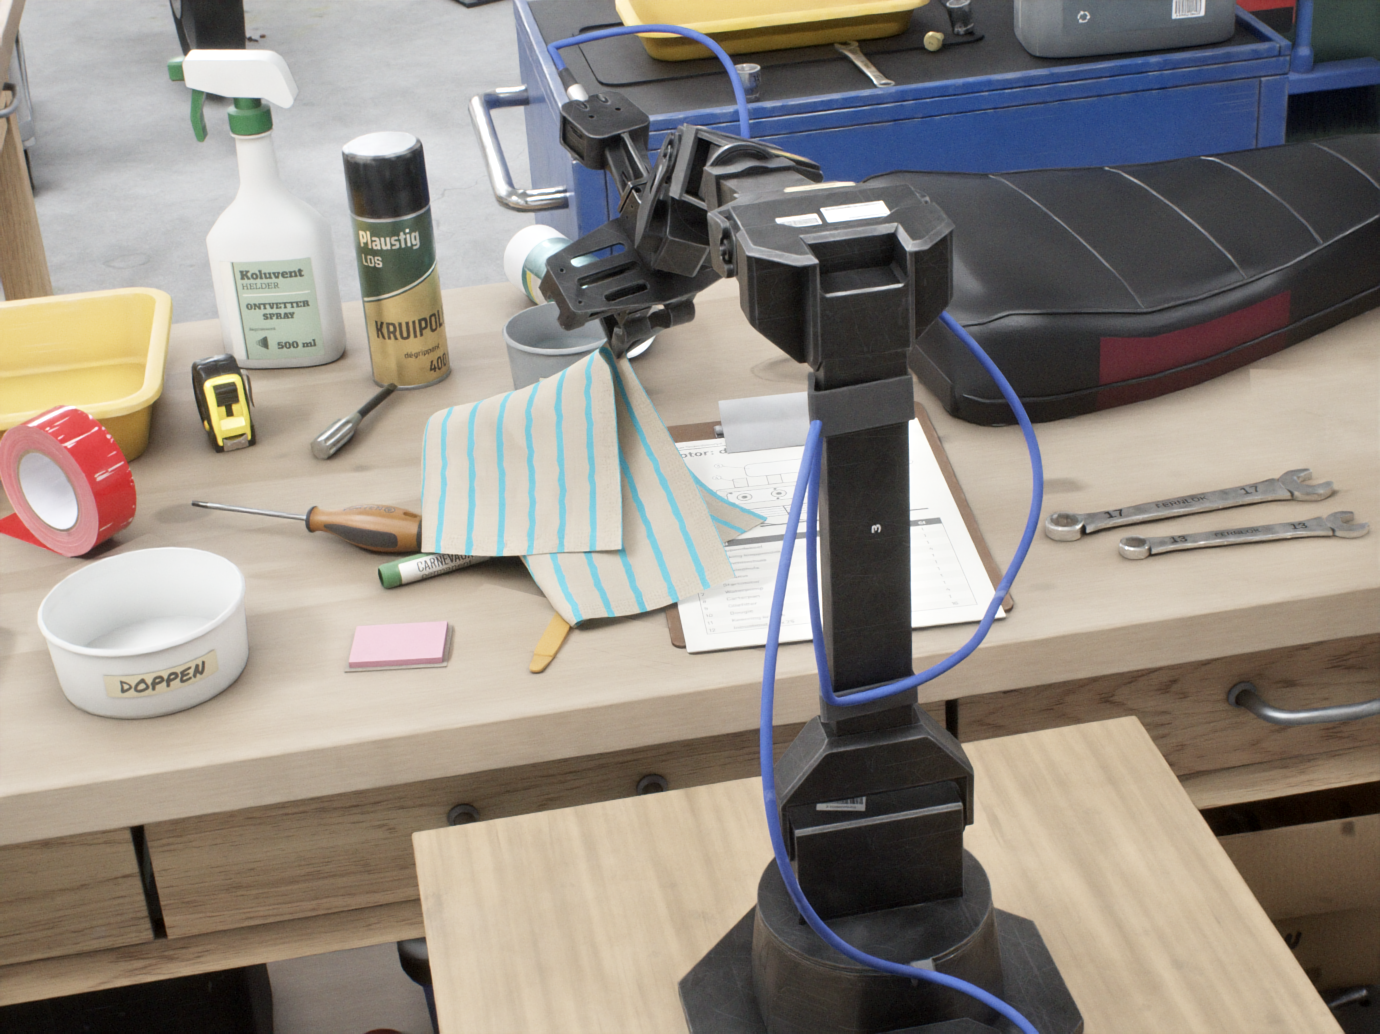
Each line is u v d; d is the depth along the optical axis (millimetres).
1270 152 1969
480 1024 1263
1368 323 1883
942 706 1571
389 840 1540
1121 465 1695
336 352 1933
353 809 1523
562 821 1422
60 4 6053
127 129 5128
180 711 1480
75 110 5268
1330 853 2064
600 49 2280
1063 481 1679
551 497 1576
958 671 1499
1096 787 1419
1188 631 1518
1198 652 1527
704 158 1333
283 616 1577
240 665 1510
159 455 1804
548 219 2390
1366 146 1947
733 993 1259
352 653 1518
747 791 1437
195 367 1796
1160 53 2166
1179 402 1778
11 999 1551
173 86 5381
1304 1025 1223
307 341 1917
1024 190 1935
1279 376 1808
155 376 1789
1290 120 3672
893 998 1166
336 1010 2224
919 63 2182
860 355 1049
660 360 1902
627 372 1553
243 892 1538
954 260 1783
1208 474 1675
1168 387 1788
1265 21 3590
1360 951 2137
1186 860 1351
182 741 1449
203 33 5054
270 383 1908
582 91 1479
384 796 1523
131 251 4482
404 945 1957
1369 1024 2100
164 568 1562
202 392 1788
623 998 1274
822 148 2108
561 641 1520
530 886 1367
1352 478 1657
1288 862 2060
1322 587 1529
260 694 1492
